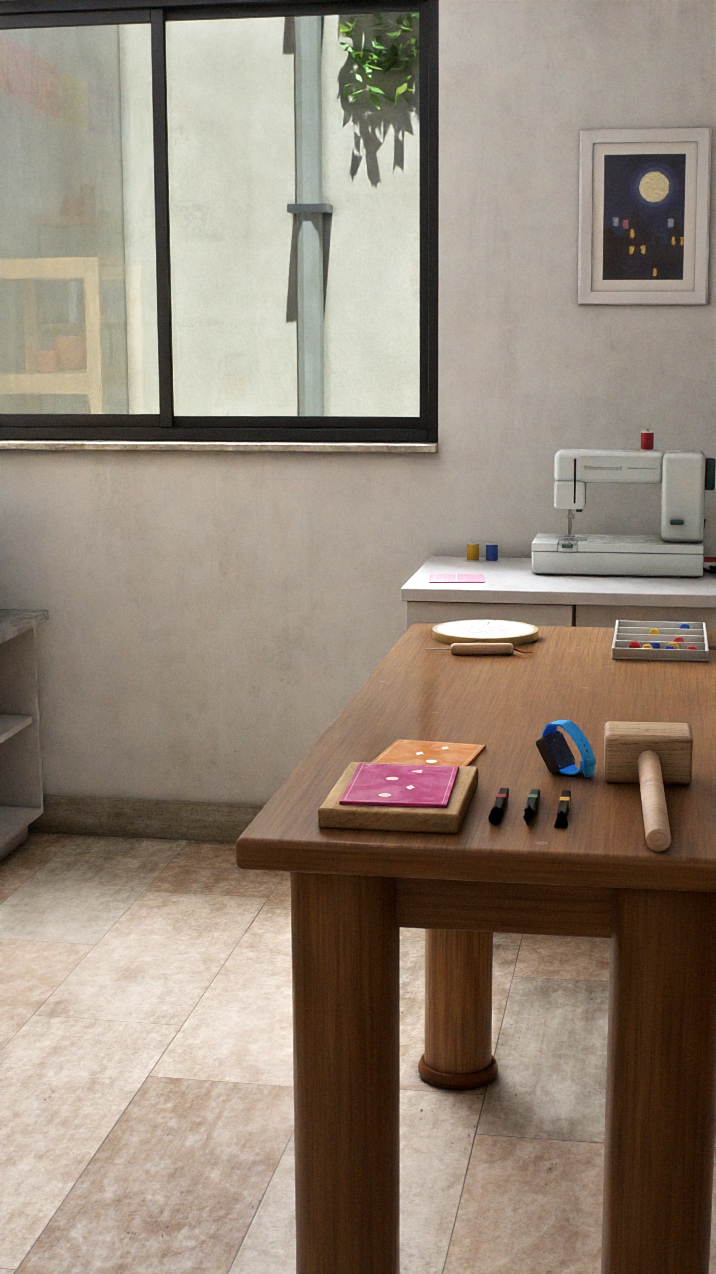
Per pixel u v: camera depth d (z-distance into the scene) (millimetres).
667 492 3893
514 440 4201
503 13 4025
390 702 2465
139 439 4406
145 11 4224
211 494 4354
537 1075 3118
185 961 3677
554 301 4125
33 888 4145
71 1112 2982
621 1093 1876
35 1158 2818
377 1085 1923
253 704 4435
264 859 1835
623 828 1864
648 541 3944
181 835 4517
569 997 3472
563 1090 3057
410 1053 3216
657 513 4175
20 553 4468
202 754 4483
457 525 4263
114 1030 3324
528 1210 2647
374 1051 1913
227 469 4335
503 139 4077
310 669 4393
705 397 4106
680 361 4101
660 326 4094
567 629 3014
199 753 4484
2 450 4426
